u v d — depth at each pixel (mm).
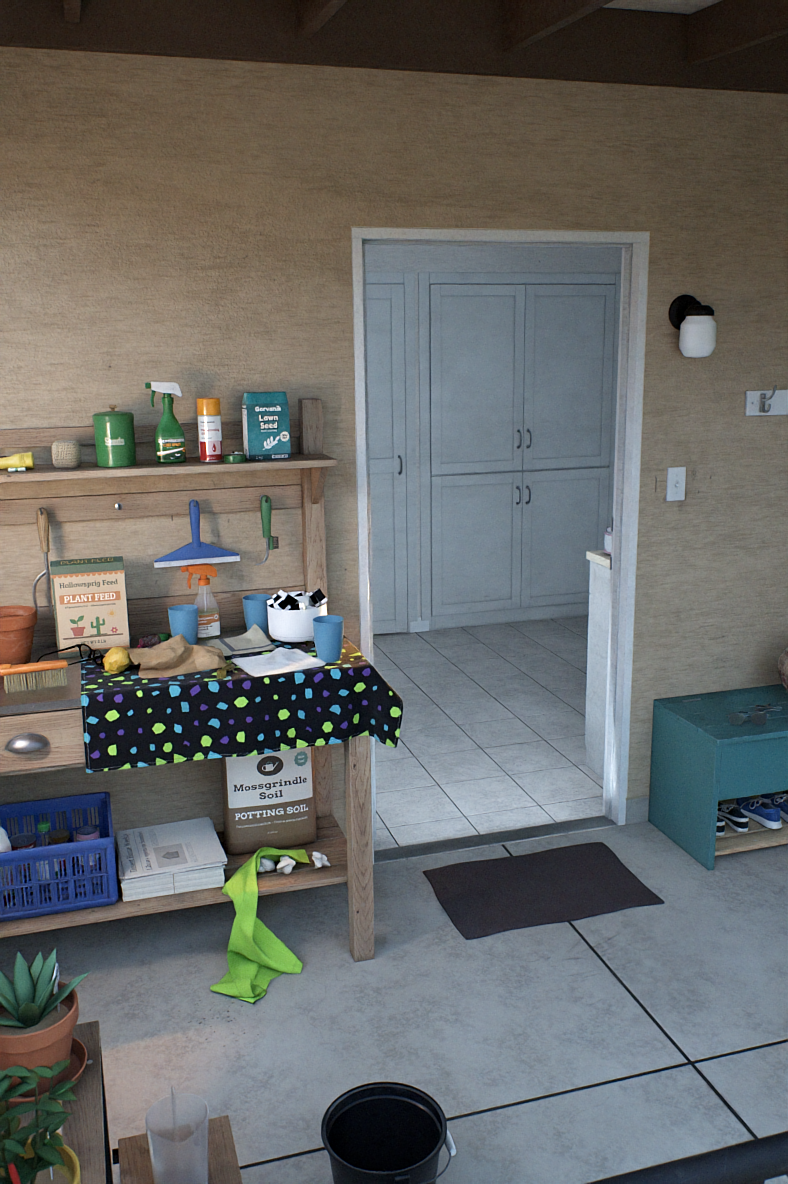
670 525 3596
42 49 2743
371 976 2920
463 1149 2292
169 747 2661
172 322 2984
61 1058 1731
